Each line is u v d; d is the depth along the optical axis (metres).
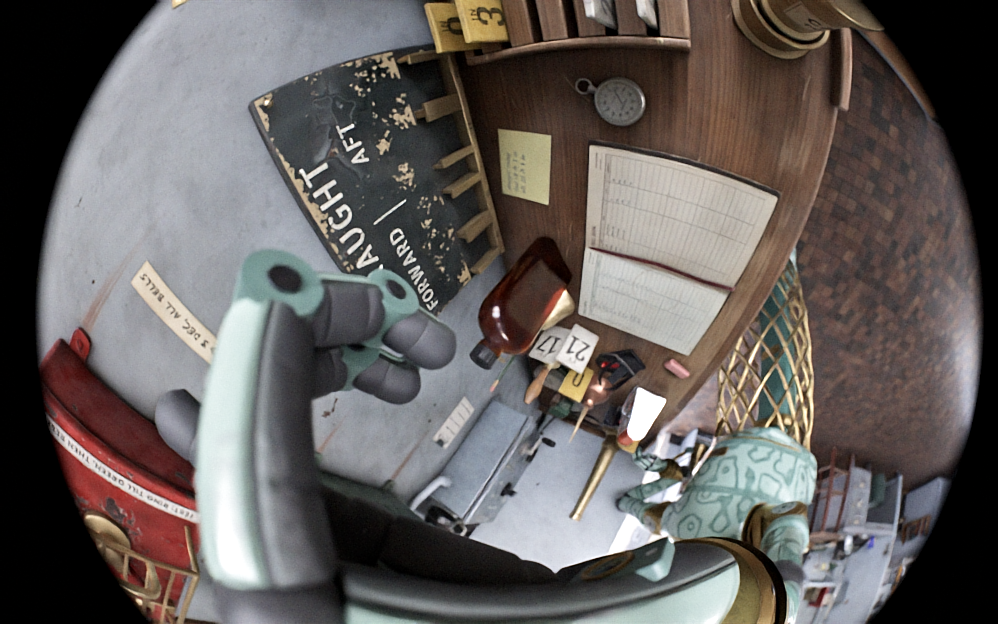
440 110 0.246
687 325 0.361
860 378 0.735
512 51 0.187
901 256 0.312
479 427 0.616
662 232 0.287
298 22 0.099
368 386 0.055
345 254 0.241
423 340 0.055
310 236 0.215
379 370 0.056
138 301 0.080
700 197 0.229
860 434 0.845
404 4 0.163
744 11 0.064
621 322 0.441
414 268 0.324
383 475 0.396
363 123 0.201
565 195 0.336
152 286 0.091
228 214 0.140
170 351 0.113
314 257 0.226
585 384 0.601
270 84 0.119
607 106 0.213
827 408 1.027
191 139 0.084
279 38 0.097
